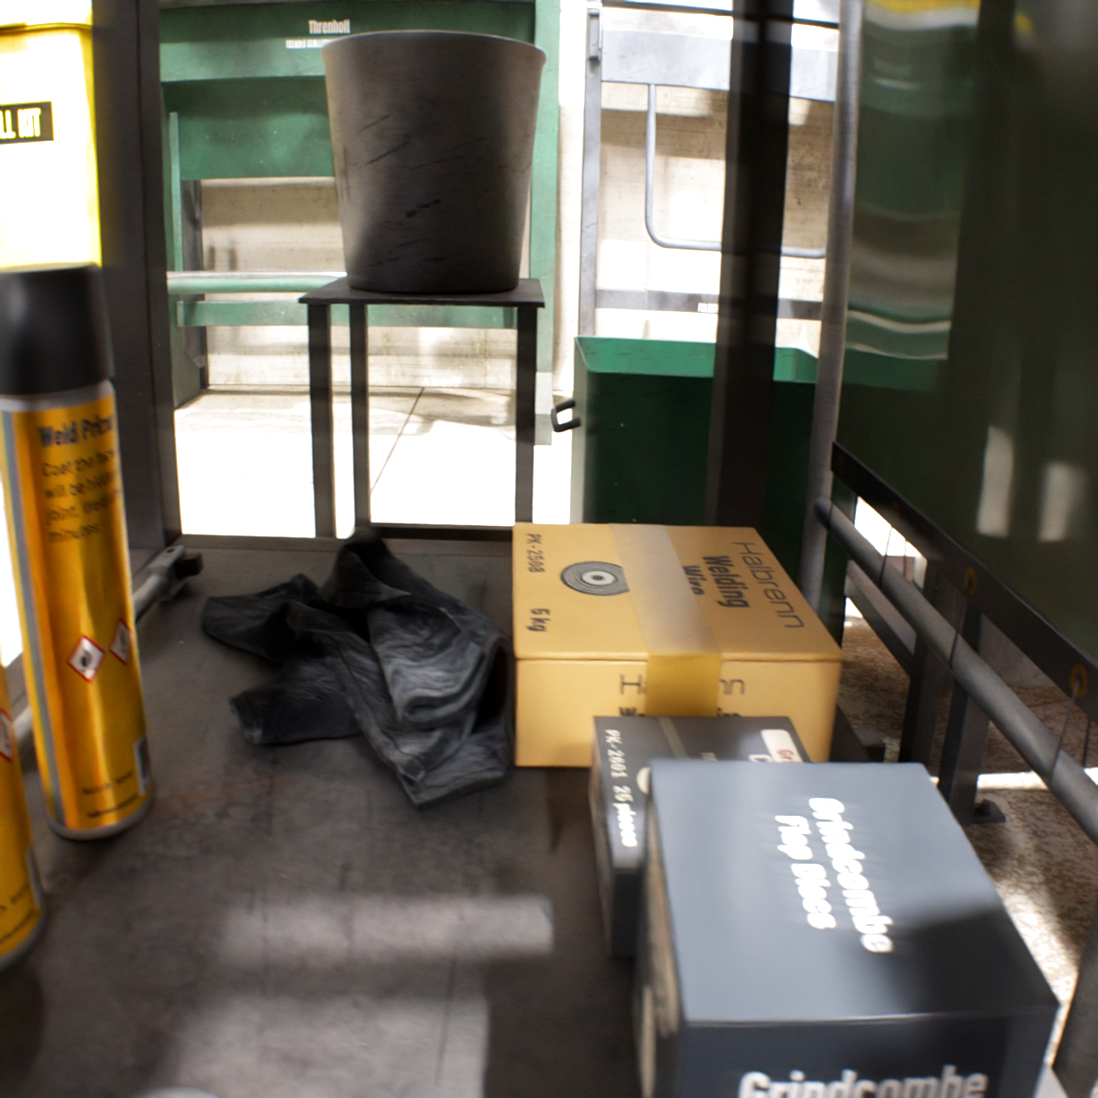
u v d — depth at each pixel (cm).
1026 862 84.8
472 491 192.8
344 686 53.1
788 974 24.3
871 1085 23.4
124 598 43.8
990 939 25.2
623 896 38.2
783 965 24.7
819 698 52.1
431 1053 33.9
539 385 232.4
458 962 38.5
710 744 46.9
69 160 206.8
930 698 95.4
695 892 27.5
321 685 54.0
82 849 43.1
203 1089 31.4
